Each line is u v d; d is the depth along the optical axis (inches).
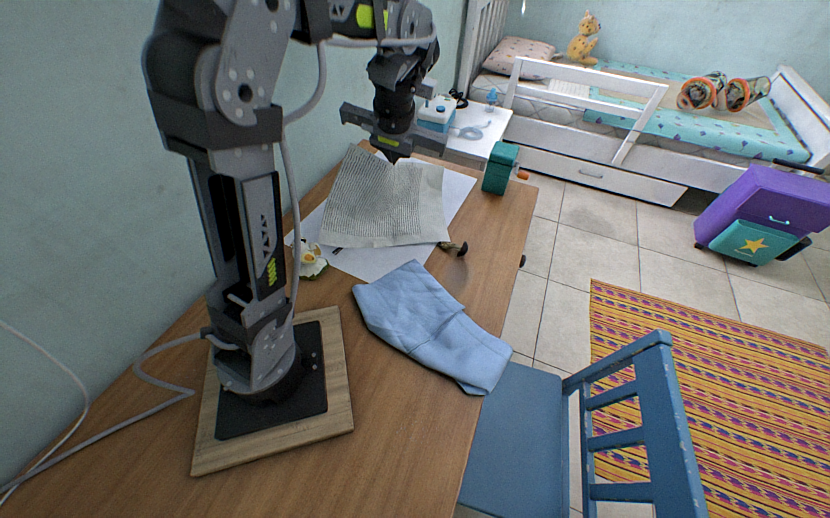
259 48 8.51
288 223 27.20
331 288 23.23
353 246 25.75
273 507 15.17
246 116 8.94
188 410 17.64
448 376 19.57
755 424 41.59
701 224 61.19
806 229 50.76
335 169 32.41
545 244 60.54
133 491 15.29
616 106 57.79
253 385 14.41
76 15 13.04
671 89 69.75
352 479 16.02
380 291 23.01
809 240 55.48
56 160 13.90
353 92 33.45
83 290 16.45
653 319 51.03
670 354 19.77
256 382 14.53
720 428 41.06
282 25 8.84
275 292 13.52
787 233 52.62
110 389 18.12
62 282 15.52
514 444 26.35
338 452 16.73
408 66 16.61
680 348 48.01
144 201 17.80
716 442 39.98
